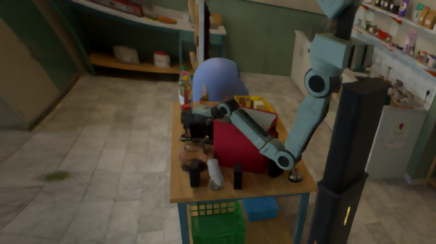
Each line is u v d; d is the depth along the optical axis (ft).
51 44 11.214
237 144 5.472
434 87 10.595
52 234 6.620
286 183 5.832
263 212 7.842
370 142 4.260
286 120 14.058
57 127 9.556
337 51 3.370
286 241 7.254
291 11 16.273
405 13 11.302
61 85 10.928
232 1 14.762
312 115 4.119
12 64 9.291
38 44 10.582
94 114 10.595
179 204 4.966
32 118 9.228
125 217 7.338
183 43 14.889
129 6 12.287
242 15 15.345
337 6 3.307
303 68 16.320
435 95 10.623
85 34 13.294
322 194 4.193
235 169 5.139
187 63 15.317
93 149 9.078
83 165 8.437
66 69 11.533
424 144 11.252
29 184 7.602
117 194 7.865
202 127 6.054
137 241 6.884
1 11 9.884
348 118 3.578
